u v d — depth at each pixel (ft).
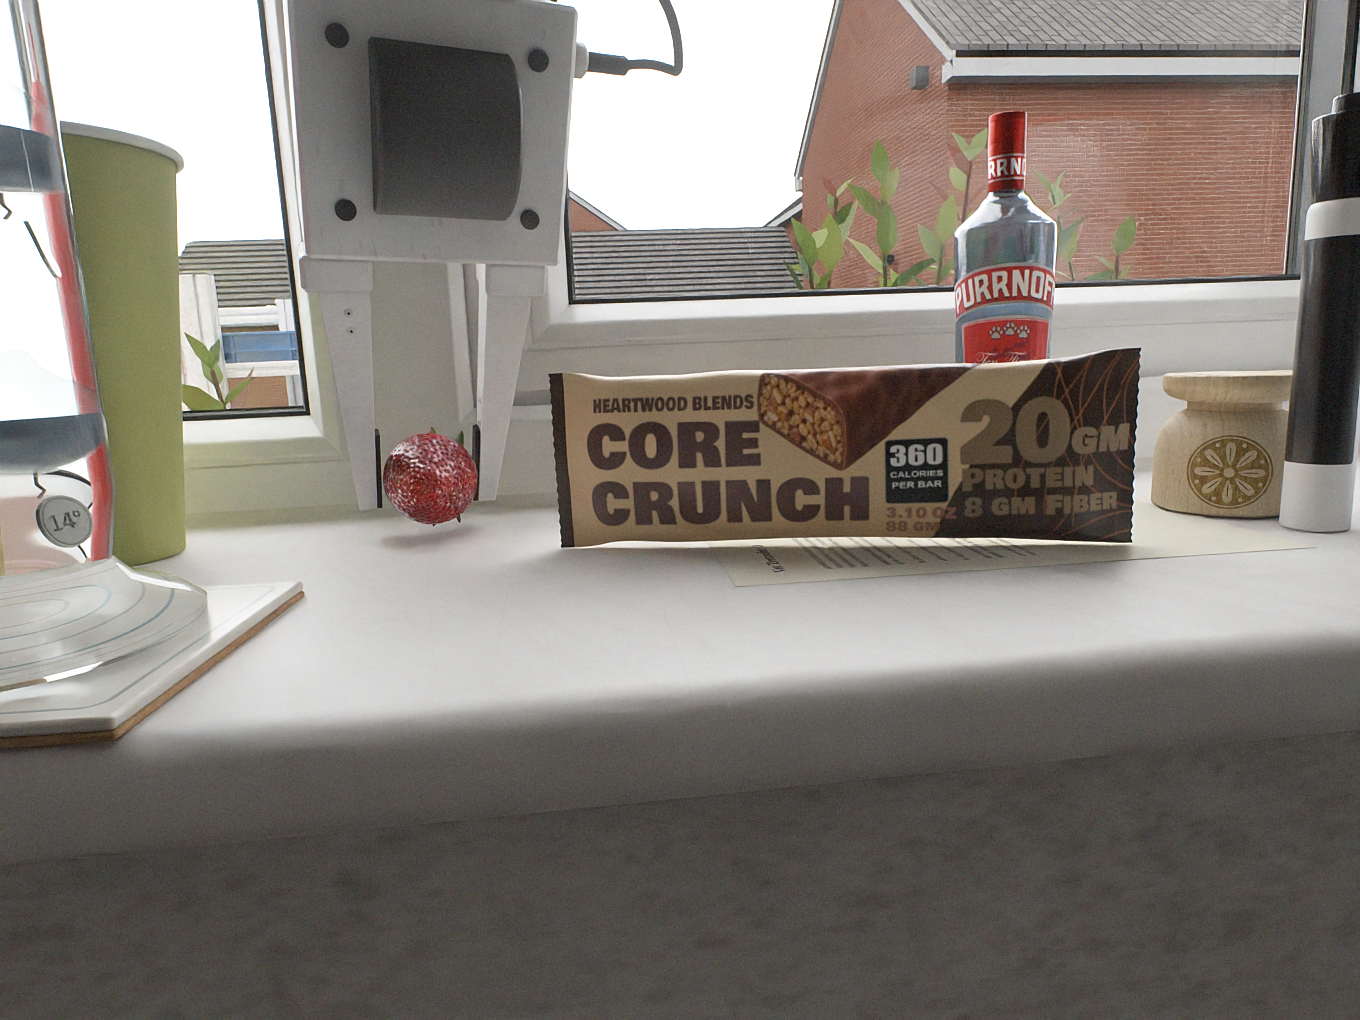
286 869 0.658
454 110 0.769
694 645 0.646
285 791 0.530
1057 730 0.589
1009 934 0.748
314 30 0.750
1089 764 0.729
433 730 0.542
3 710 0.531
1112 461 0.883
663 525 0.949
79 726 0.514
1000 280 1.130
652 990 0.714
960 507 0.892
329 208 0.827
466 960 0.689
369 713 0.549
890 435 0.888
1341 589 0.717
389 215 0.850
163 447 1.008
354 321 0.964
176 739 0.530
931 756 0.581
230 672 0.629
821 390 0.899
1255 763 0.749
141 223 0.946
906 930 0.734
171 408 1.018
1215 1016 0.790
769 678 0.579
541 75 0.837
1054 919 0.751
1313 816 0.766
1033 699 0.583
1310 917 0.784
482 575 0.885
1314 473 0.909
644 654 0.631
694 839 0.696
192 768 0.523
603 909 0.696
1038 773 0.724
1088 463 0.878
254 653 0.670
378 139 0.755
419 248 0.877
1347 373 0.883
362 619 0.748
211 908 0.656
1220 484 1.001
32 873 0.635
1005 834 0.730
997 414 0.876
